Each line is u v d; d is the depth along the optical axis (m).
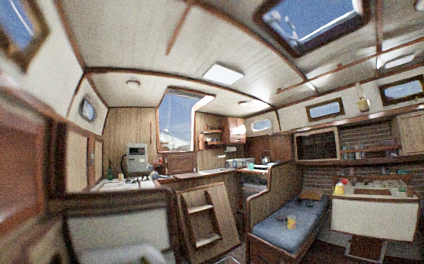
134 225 0.568
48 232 0.255
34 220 0.267
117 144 1.453
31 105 0.284
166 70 0.986
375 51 0.568
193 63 0.944
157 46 0.711
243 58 0.912
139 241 0.559
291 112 1.742
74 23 0.365
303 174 1.871
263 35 0.679
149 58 0.803
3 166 0.169
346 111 1.138
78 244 0.386
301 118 1.629
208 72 1.066
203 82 1.224
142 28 0.548
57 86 0.448
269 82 1.266
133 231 0.557
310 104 1.496
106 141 1.382
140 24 0.520
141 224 0.589
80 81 0.658
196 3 0.448
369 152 1.146
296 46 0.808
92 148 0.949
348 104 1.109
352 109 1.079
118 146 1.457
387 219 0.488
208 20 0.572
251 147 2.453
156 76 1.047
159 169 1.654
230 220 1.484
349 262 0.649
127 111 1.575
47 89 0.379
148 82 1.119
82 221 0.431
